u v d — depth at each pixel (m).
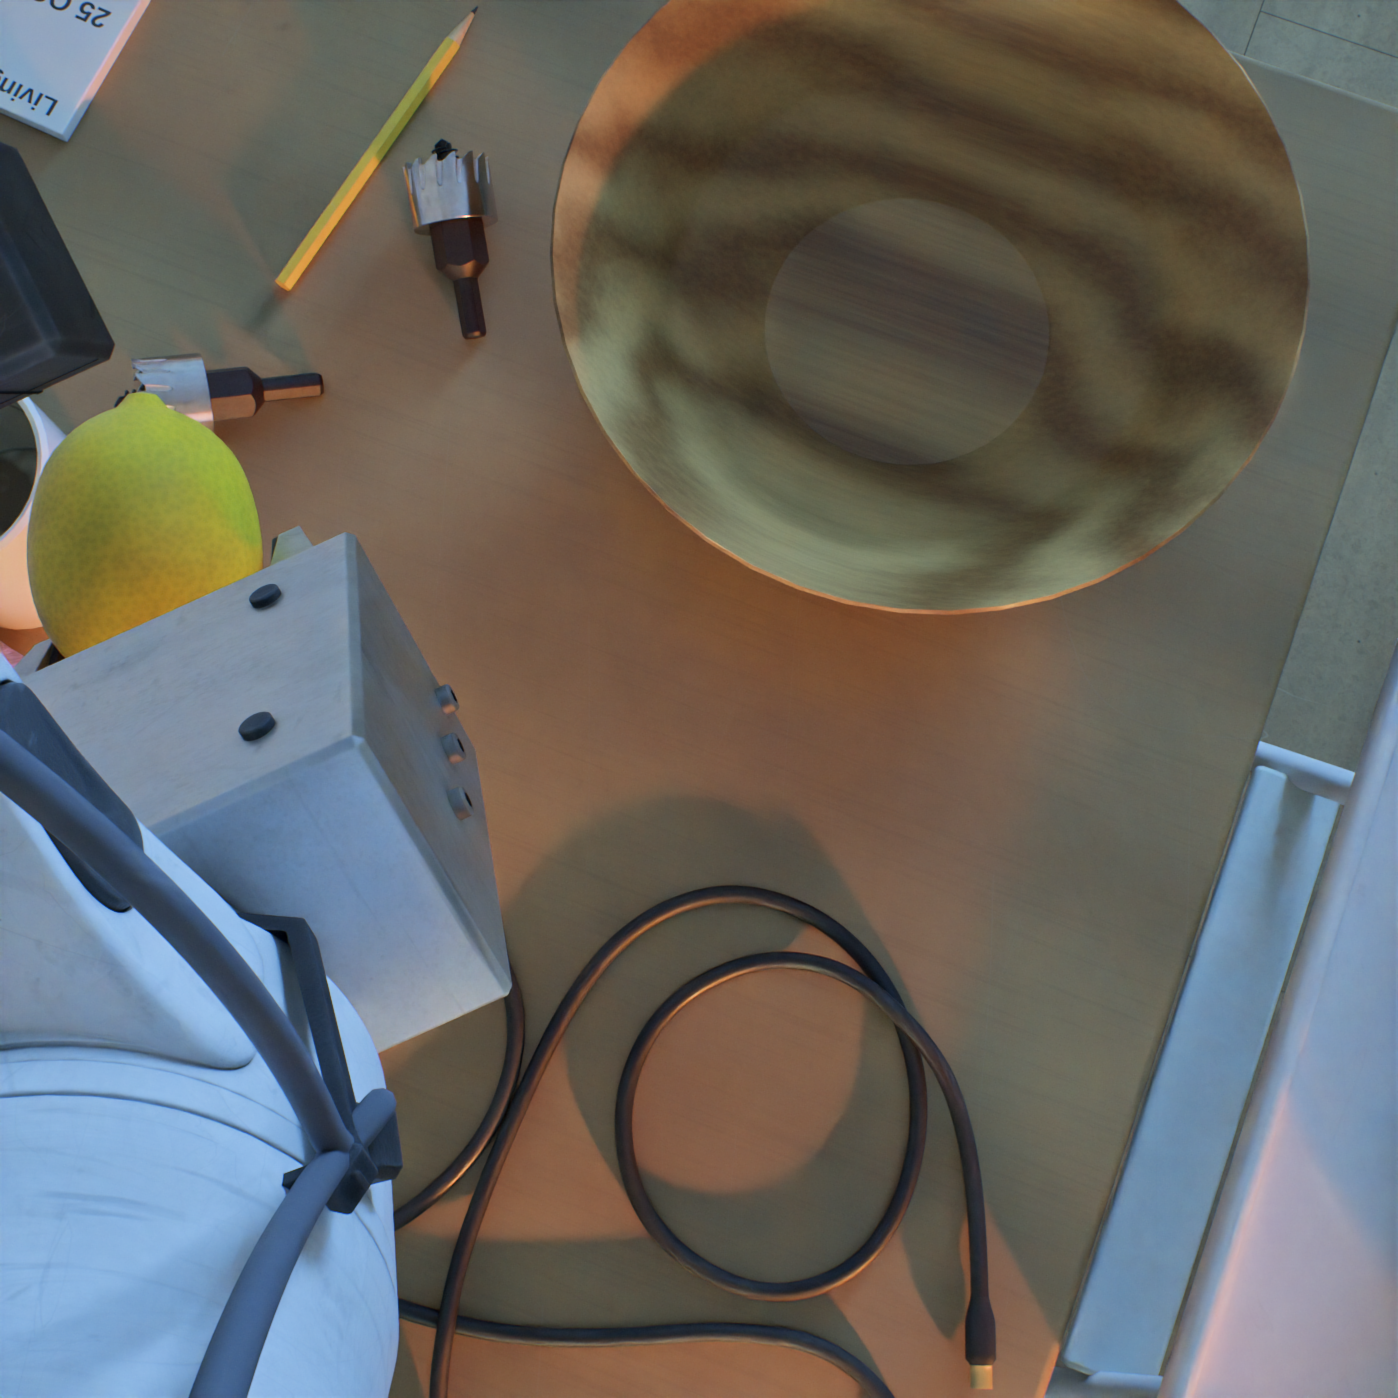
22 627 0.715
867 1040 0.692
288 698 0.304
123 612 0.409
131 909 0.234
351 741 0.284
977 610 0.638
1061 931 0.700
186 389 0.707
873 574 0.662
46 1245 0.201
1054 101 0.729
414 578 0.728
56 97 0.763
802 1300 0.672
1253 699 0.719
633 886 0.703
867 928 0.700
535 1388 0.666
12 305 0.210
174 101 0.771
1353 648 1.482
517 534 0.732
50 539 0.410
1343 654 1.480
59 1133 0.212
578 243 0.676
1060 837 0.708
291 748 0.289
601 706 0.718
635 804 0.710
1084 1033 0.692
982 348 0.743
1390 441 1.518
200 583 0.414
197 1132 0.220
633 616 0.725
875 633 0.724
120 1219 0.206
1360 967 0.686
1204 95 0.693
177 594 0.411
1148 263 0.723
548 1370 0.667
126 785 0.300
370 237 0.758
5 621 0.704
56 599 0.412
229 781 0.287
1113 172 0.728
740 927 0.700
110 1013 0.226
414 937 0.302
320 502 0.734
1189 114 0.699
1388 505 1.507
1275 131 0.676
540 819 0.708
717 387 0.720
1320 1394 0.655
